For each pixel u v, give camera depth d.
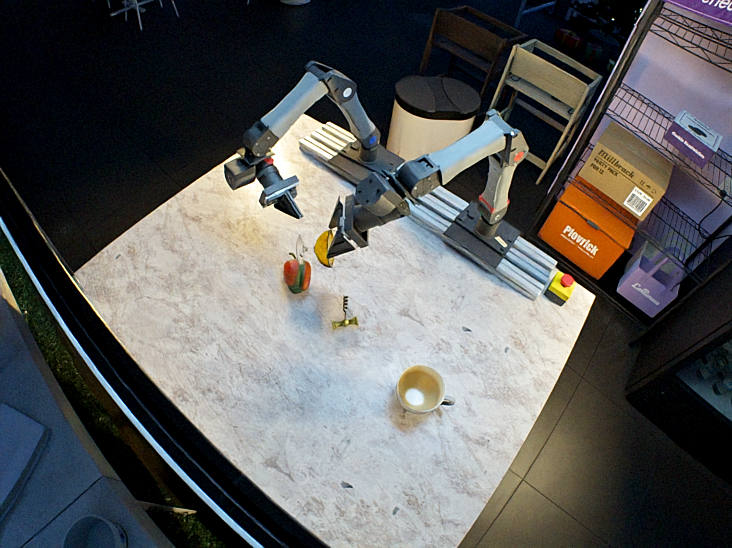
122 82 2.834
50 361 1.094
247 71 2.978
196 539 1.038
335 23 3.615
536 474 1.547
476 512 0.837
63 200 2.108
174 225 1.202
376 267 1.188
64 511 0.607
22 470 0.610
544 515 1.446
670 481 1.529
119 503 0.636
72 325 0.411
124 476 0.971
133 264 1.110
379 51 3.336
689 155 1.263
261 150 0.989
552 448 1.615
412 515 0.826
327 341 1.047
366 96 2.895
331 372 1.002
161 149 2.402
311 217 1.268
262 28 3.453
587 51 3.852
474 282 1.193
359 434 0.923
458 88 2.201
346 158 1.367
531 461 1.579
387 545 0.784
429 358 1.047
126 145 2.406
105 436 1.112
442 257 1.232
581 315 1.166
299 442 0.898
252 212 1.258
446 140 2.227
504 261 1.197
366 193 0.790
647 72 1.464
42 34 3.364
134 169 2.288
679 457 1.597
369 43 3.412
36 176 2.200
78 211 2.072
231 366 0.981
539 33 4.184
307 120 1.540
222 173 1.341
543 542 1.380
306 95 0.952
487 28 3.992
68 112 2.591
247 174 1.004
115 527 0.576
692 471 1.558
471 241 1.219
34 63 3.015
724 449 1.430
